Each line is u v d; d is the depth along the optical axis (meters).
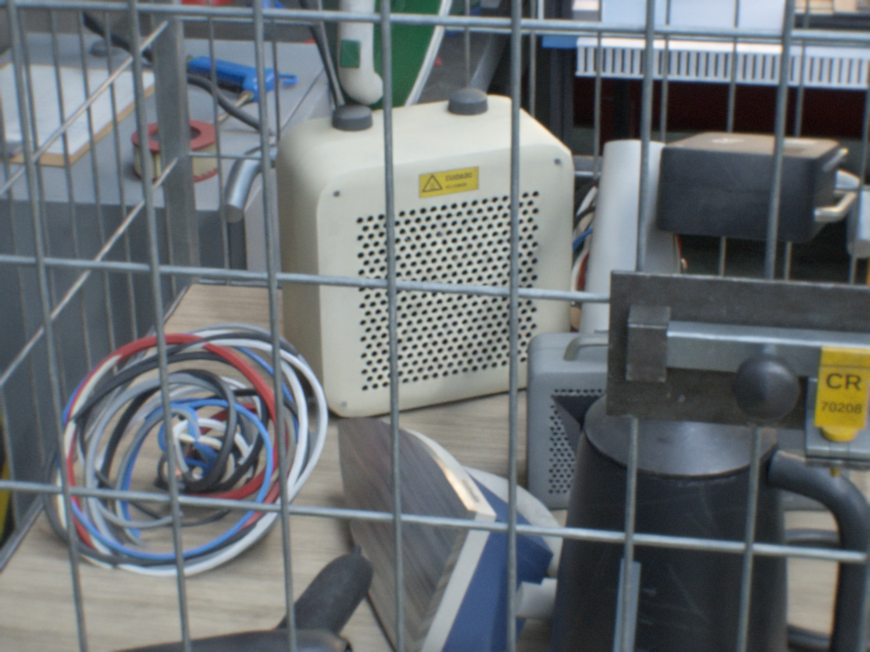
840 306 0.835
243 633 1.148
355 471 1.369
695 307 0.847
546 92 3.609
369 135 1.497
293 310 1.559
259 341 1.361
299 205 1.481
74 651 1.263
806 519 1.399
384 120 0.844
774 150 0.819
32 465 2.069
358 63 1.467
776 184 0.825
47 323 0.922
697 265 4.029
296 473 1.331
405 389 1.535
